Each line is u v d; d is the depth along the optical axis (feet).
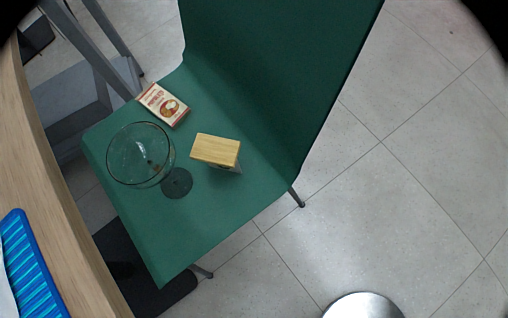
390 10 3.760
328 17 0.749
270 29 1.076
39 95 2.925
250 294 2.865
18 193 0.727
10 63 0.911
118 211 1.754
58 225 0.684
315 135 1.165
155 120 1.852
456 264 2.714
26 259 0.659
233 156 1.363
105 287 0.649
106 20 2.773
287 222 3.037
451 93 3.277
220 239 1.554
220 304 2.867
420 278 2.724
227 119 1.787
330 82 0.876
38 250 0.662
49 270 0.652
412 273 2.748
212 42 1.549
